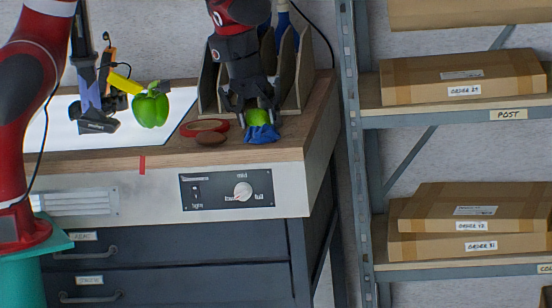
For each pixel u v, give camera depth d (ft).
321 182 11.279
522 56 11.979
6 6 12.966
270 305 10.938
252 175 10.537
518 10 11.728
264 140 10.572
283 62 11.569
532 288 13.099
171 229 10.821
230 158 10.529
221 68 11.471
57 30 10.036
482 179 12.869
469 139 12.781
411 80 11.585
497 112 11.333
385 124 11.476
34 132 11.535
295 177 10.509
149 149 10.755
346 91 11.431
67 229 10.927
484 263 11.704
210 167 10.568
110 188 10.706
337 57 12.721
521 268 11.672
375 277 11.850
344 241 13.195
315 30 12.678
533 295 13.116
